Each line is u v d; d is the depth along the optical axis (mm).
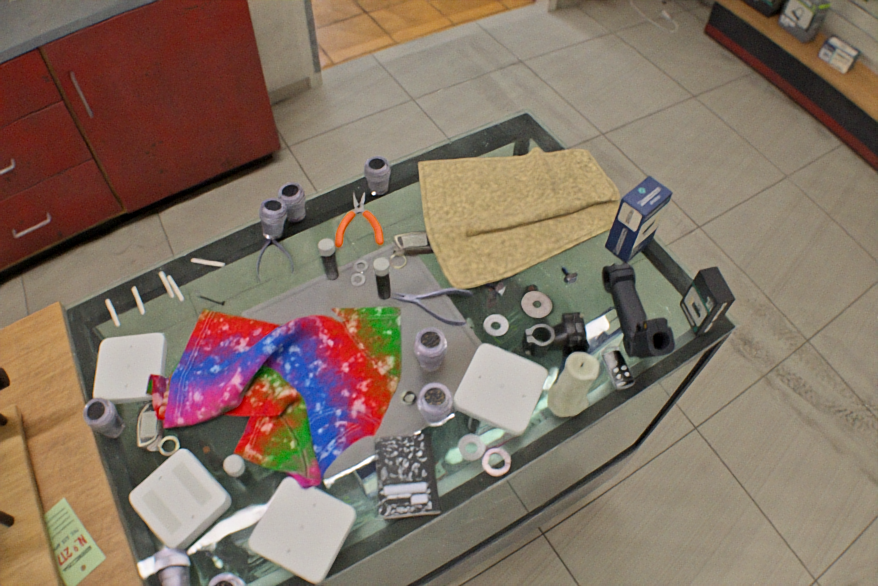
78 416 882
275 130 2307
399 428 884
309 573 748
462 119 2637
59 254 2212
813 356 1988
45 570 725
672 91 2795
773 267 2207
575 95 2749
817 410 1871
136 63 1790
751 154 2562
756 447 1804
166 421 863
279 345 946
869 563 1574
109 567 756
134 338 939
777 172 2503
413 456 853
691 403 1894
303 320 953
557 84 2793
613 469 1505
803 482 1732
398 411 899
